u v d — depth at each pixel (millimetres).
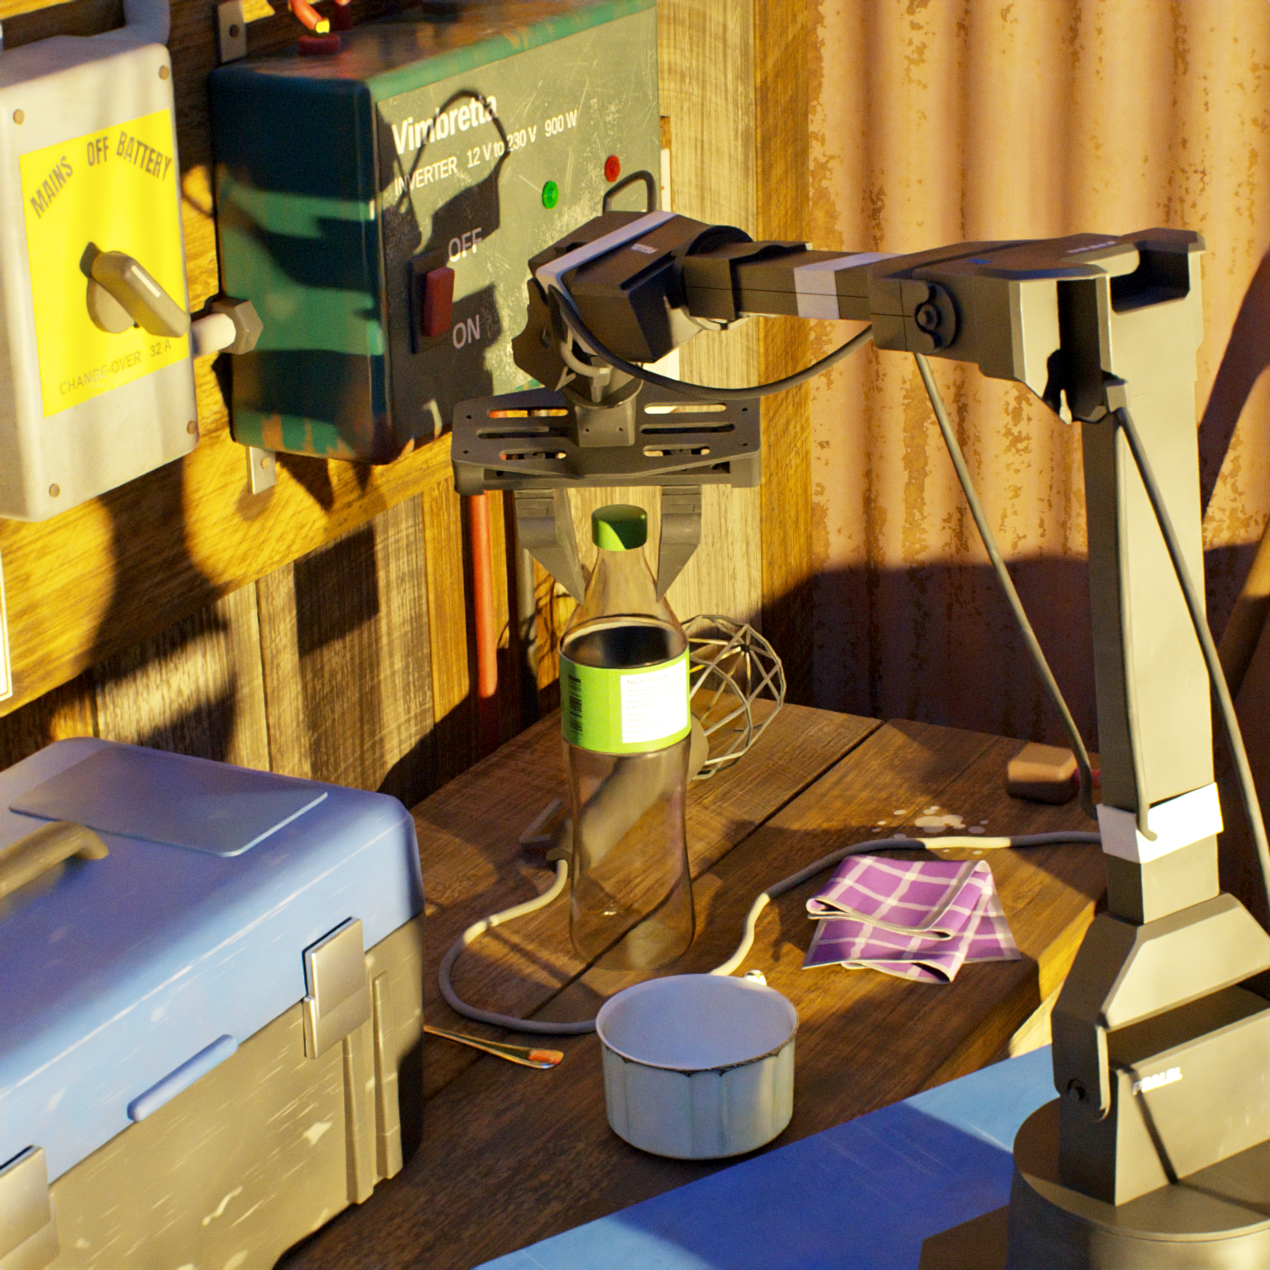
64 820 1455
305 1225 1444
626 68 1820
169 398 1538
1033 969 1690
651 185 1558
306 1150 1432
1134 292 1215
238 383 1690
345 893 1427
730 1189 1438
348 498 1818
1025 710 2403
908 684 2435
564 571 1617
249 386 1687
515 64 1713
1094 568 1219
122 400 1506
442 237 1675
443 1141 1535
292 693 1837
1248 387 2236
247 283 1666
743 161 2238
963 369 2329
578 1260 1386
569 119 1772
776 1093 1506
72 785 1491
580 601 1641
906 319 1229
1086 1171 1269
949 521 2383
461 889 1800
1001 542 2355
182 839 1429
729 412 1568
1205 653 1145
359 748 1909
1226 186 2188
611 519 1625
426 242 1662
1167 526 1158
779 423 2352
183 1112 1337
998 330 1190
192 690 1750
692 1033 1574
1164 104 2195
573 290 1421
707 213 2202
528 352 1521
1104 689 1231
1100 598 1221
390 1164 1488
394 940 1467
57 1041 1263
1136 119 2209
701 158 2183
